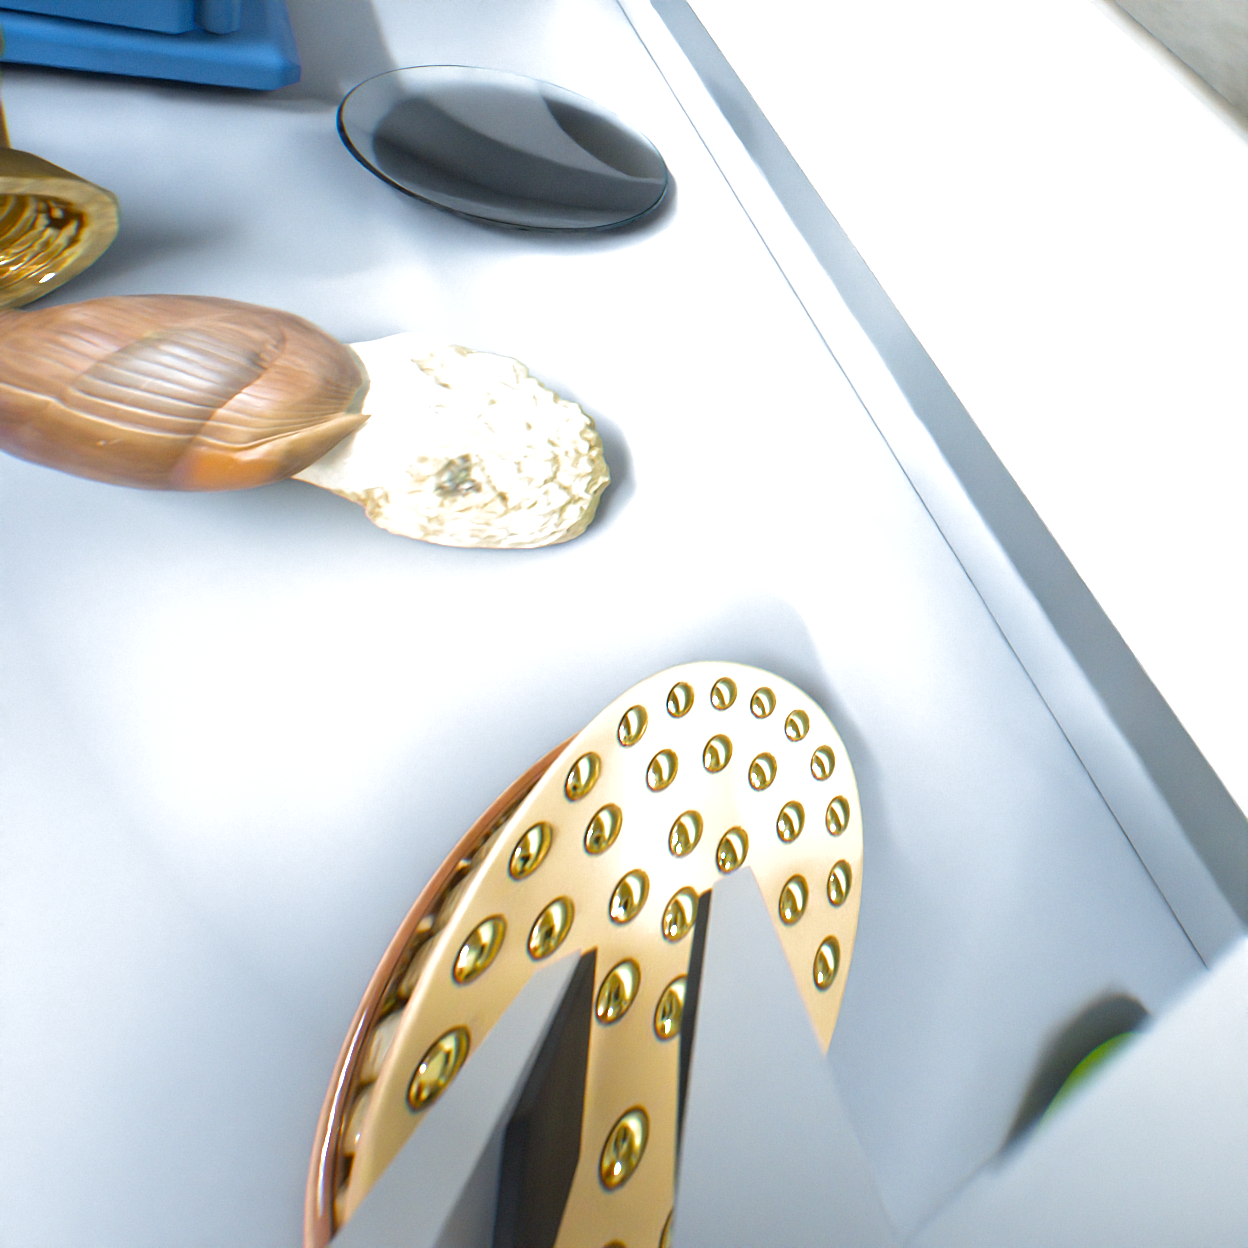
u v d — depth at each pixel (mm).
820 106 177
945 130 151
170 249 138
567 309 191
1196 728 120
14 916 79
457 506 124
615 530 155
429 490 121
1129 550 127
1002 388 144
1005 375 143
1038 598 200
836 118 173
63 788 86
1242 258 112
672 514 167
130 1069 77
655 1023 86
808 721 125
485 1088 54
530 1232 52
